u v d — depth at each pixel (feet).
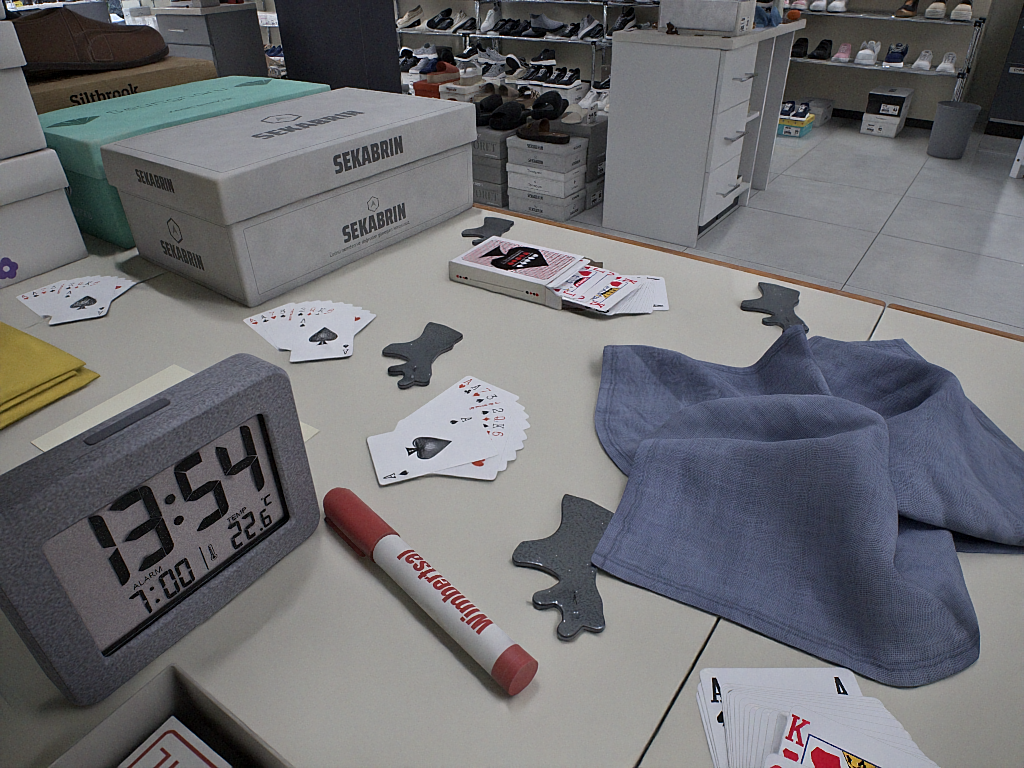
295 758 0.790
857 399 1.358
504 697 0.852
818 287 1.818
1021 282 7.628
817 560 0.974
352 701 0.851
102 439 0.780
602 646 0.912
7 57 1.754
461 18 18.200
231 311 1.777
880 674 0.853
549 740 0.804
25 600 0.713
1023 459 1.186
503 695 0.855
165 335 1.676
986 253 8.343
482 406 1.381
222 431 0.873
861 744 0.754
